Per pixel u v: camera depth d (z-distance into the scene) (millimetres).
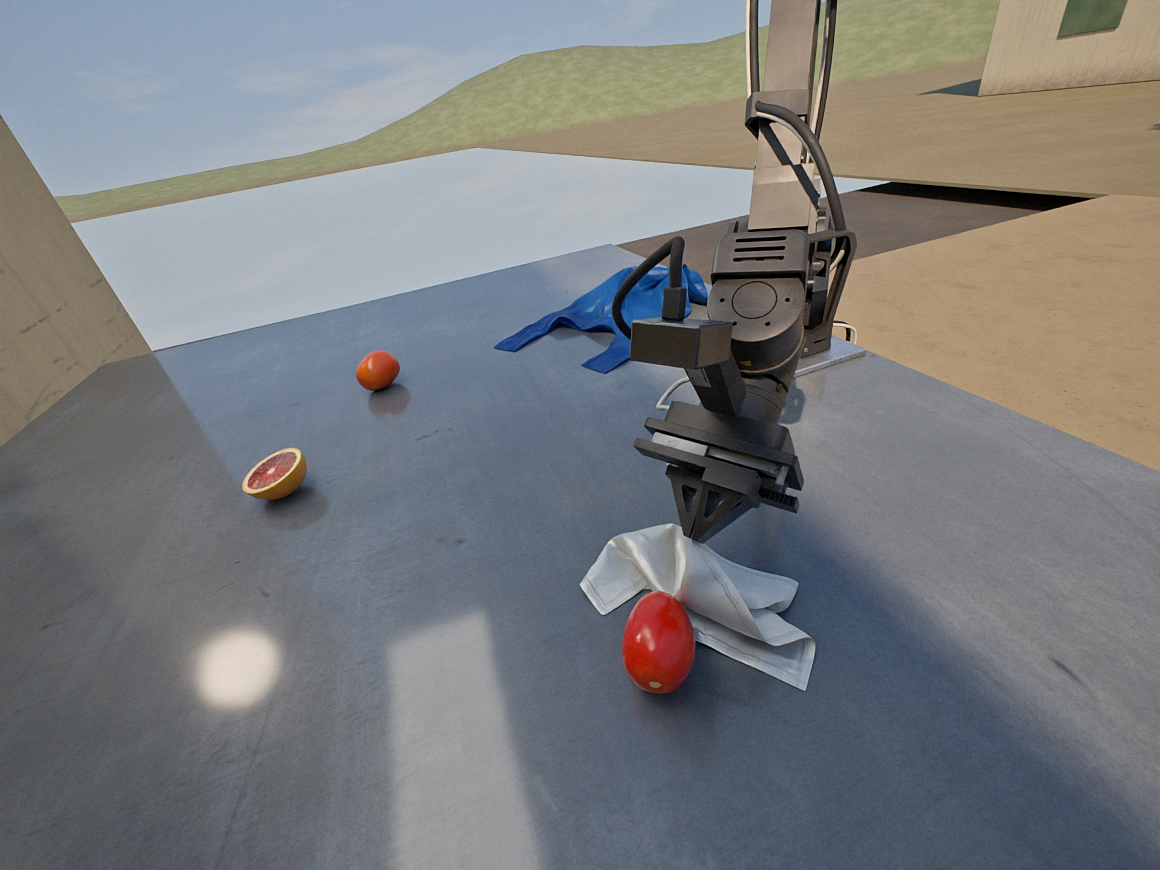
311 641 413
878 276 3275
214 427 790
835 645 344
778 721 309
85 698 399
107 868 296
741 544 432
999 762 275
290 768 329
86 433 845
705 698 328
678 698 330
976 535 404
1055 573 365
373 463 630
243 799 317
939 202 5357
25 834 319
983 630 338
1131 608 336
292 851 290
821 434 544
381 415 739
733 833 267
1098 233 3338
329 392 838
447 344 946
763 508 464
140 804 324
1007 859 243
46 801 335
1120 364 2053
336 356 981
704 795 283
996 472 459
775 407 350
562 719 330
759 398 345
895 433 527
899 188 6191
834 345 693
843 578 388
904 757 284
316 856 286
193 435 777
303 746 340
